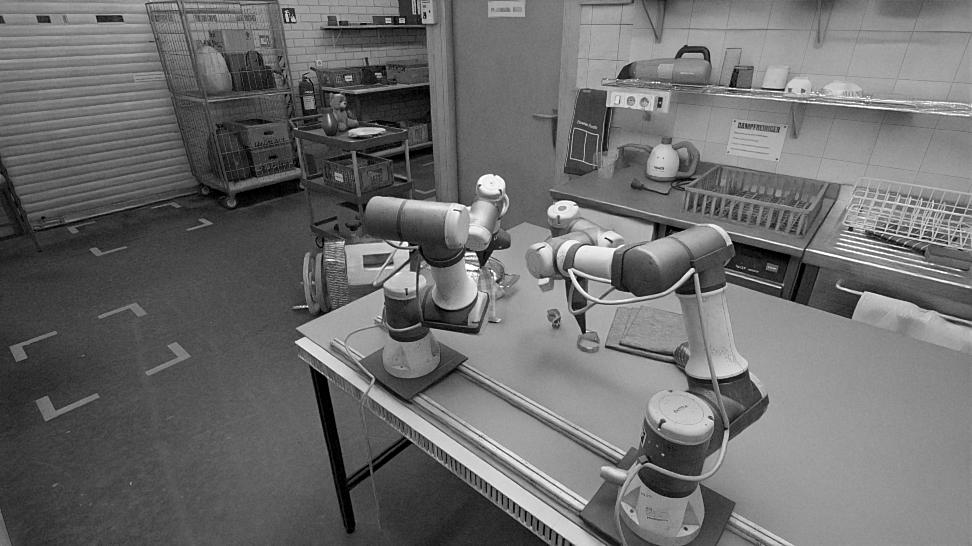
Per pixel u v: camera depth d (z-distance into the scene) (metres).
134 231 4.012
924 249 1.466
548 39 2.563
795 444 0.918
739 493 0.824
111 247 3.726
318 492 1.773
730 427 0.690
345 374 1.113
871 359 1.148
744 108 2.015
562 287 1.467
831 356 1.159
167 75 4.419
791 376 1.095
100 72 4.051
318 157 5.022
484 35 2.814
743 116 2.028
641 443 0.711
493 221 1.028
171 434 2.025
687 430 0.643
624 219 1.889
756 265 1.649
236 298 3.027
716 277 0.706
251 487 1.793
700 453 0.661
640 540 0.722
